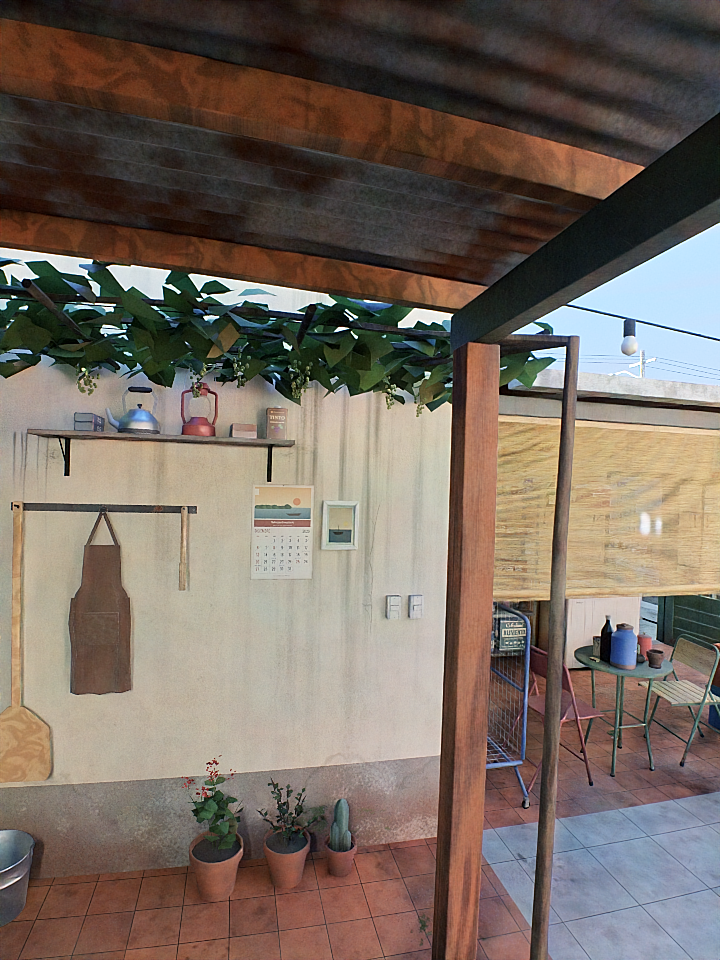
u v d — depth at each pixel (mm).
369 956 1961
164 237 1336
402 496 2637
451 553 1464
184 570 2324
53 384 2278
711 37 666
